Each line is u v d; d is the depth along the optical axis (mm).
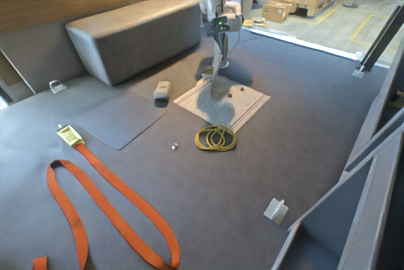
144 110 1065
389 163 249
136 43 1178
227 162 839
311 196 734
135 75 1293
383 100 483
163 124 998
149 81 1262
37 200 733
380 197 220
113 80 1181
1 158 864
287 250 515
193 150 884
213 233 651
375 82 1231
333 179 780
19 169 825
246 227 663
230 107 1076
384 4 4134
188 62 1424
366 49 2751
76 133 906
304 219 542
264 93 1165
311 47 1534
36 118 1037
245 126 983
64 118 1035
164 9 1253
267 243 629
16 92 1158
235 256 606
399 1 4268
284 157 854
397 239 224
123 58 1161
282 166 823
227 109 1065
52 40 1117
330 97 1134
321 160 842
